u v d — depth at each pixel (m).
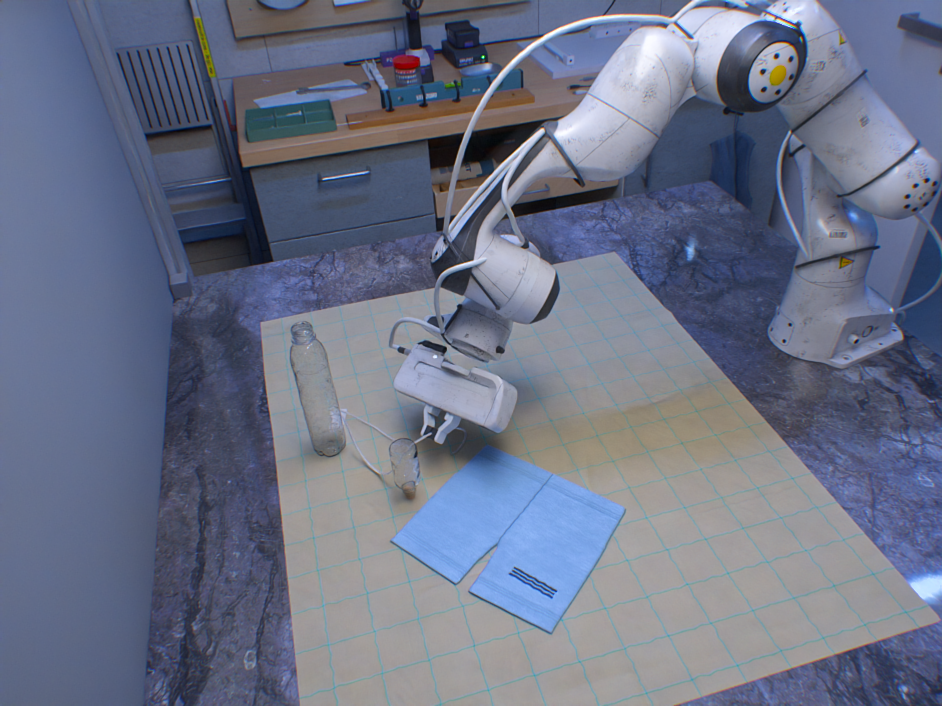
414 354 1.138
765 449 1.128
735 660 0.869
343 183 1.974
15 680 0.597
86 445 0.864
